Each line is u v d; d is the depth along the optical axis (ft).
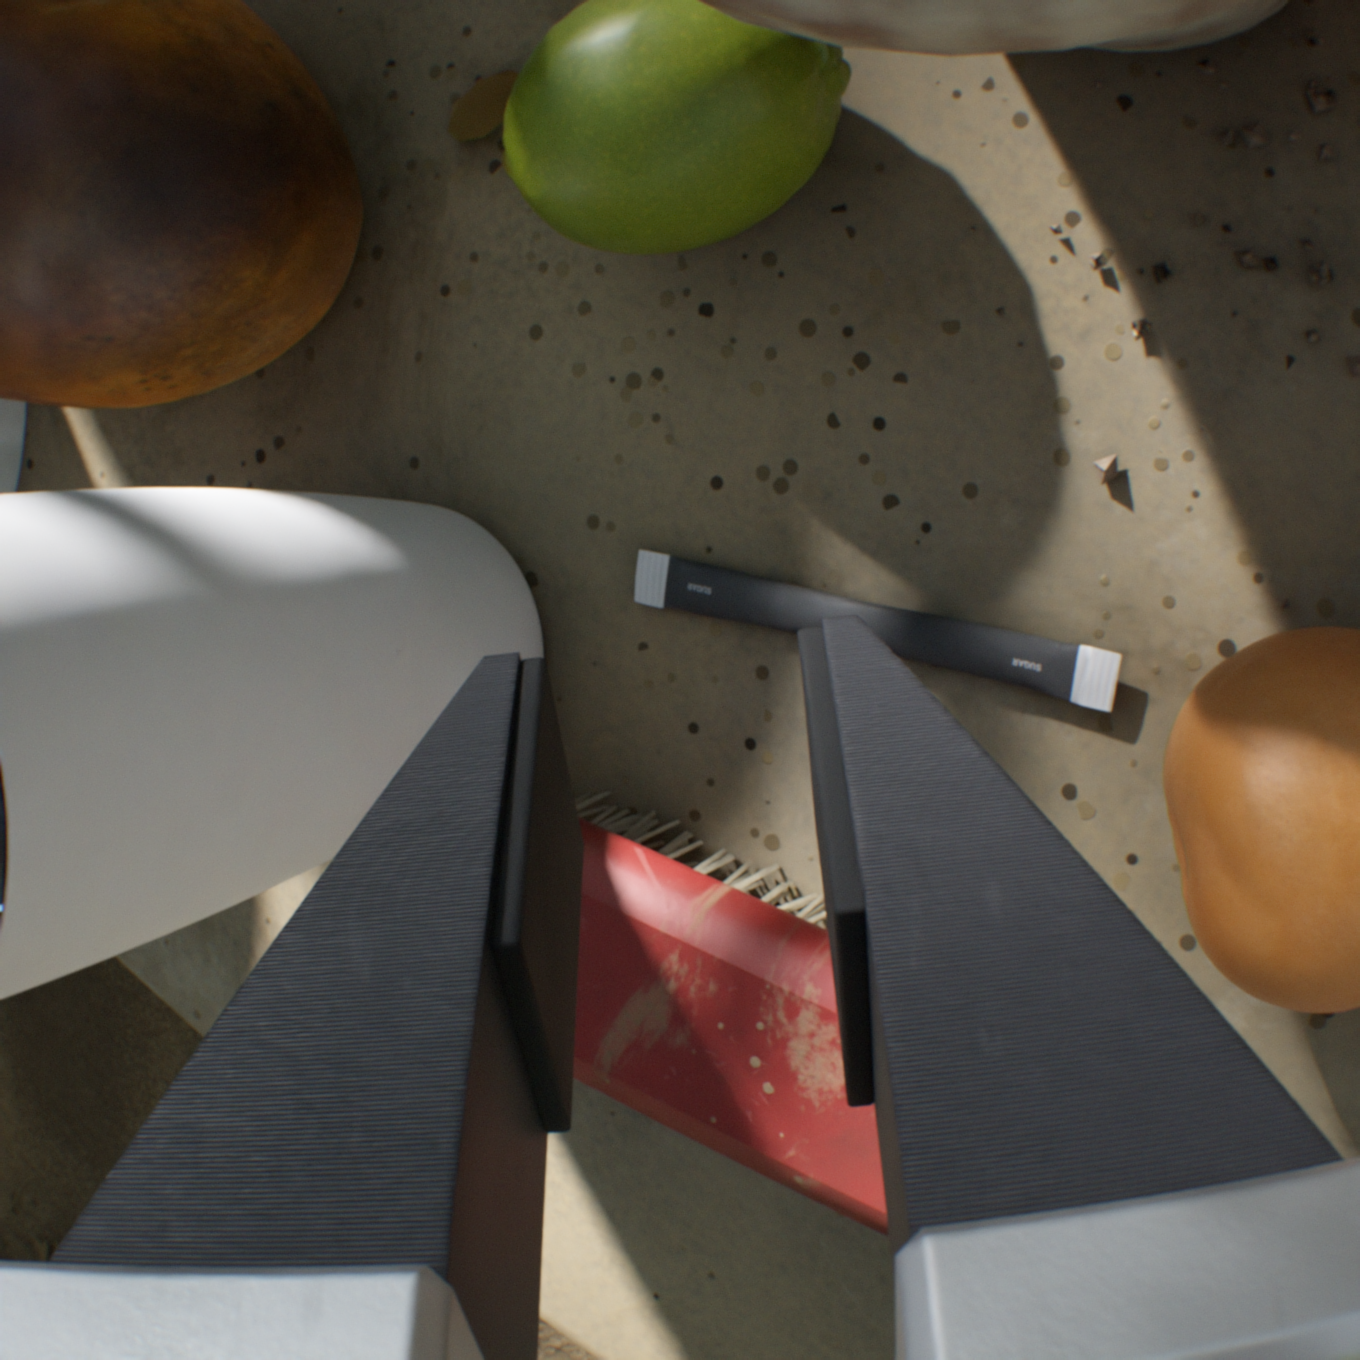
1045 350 0.998
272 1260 0.265
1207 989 1.016
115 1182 0.283
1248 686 0.812
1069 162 0.962
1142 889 1.029
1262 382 0.928
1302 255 0.896
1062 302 0.985
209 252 1.024
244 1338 0.238
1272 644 0.831
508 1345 0.300
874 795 0.345
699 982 1.042
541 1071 0.356
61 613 0.782
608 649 1.202
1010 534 1.033
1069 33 0.569
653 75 0.886
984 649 1.034
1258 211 0.905
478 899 0.336
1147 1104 0.265
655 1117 1.089
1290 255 0.901
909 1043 0.286
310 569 0.971
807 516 1.103
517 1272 0.319
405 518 1.124
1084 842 1.044
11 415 1.472
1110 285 0.966
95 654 0.791
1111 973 0.292
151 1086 4.766
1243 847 0.788
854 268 1.052
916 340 1.040
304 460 1.316
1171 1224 0.230
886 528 1.076
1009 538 1.034
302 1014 0.315
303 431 1.312
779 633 1.130
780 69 0.895
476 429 1.225
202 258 1.025
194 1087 0.302
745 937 1.028
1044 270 0.986
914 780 0.347
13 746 0.733
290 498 1.045
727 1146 1.060
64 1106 5.032
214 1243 0.269
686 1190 1.255
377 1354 0.234
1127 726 1.016
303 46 1.246
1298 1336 0.209
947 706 1.077
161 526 0.894
